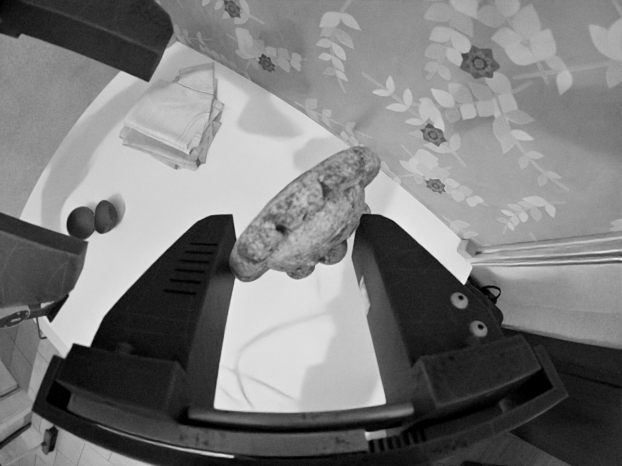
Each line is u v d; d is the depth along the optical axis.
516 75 0.160
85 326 0.324
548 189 0.234
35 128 0.377
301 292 0.410
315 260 0.099
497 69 0.170
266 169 0.419
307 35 0.267
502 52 0.151
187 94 0.381
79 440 0.741
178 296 0.070
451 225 0.464
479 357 0.051
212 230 0.098
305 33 0.265
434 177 0.380
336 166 0.077
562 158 0.188
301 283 0.412
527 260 0.338
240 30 0.309
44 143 0.437
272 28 0.281
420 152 0.351
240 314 0.388
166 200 0.381
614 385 0.364
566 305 0.617
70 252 0.050
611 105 0.102
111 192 0.360
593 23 0.067
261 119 0.425
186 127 0.369
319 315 0.412
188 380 0.051
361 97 0.324
